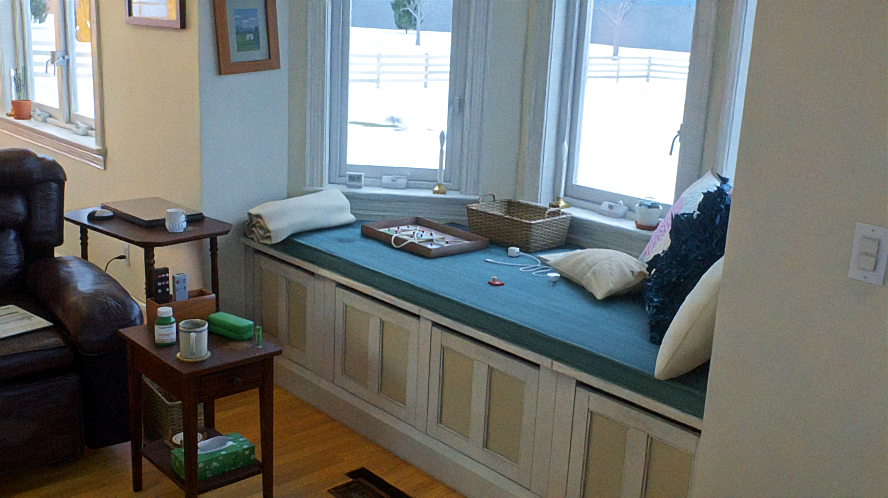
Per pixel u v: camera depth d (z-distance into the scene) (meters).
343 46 4.011
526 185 3.955
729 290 2.027
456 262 3.407
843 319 1.845
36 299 3.323
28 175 3.353
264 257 3.870
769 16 1.875
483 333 2.890
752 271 1.980
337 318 3.528
